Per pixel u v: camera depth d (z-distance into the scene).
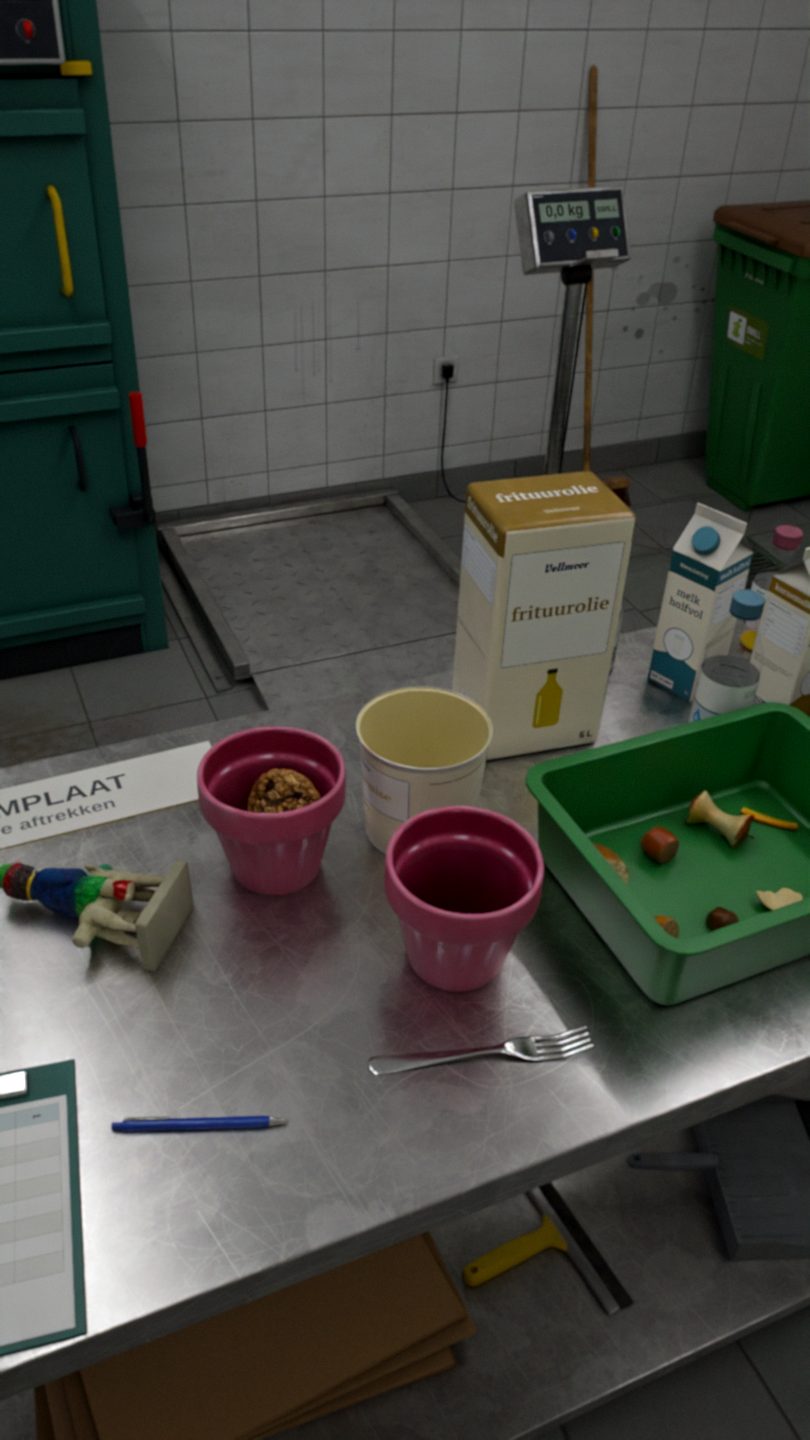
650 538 3.724
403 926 1.002
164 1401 1.301
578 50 3.220
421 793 1.095
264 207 3.122
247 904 1.106
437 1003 1.018
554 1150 0.904
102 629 2.952
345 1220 0.850
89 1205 0.852
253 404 3.438
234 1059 0.962
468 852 1.060
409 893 0.950
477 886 1.074
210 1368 1.331
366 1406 1.365
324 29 2.928
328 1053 0.970
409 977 1.041
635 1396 1.601
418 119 3.152
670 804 1.237
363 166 3.165
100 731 2.781
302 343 3.390
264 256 3.198
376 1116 0.923
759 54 3.446
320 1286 1.413
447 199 3.316
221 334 3.276
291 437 3.552
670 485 4.052
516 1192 0.908
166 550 3.455
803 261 3.271
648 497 3.966
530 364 3.748
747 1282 1.505
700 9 3.294
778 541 1.421
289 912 1.100
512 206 3.408
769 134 3.615
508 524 1.122
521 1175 0.895
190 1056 0.962
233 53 2.876
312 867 1.113
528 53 3.169
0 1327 0.776
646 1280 1.502
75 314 2.478
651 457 4.174
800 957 1.072
